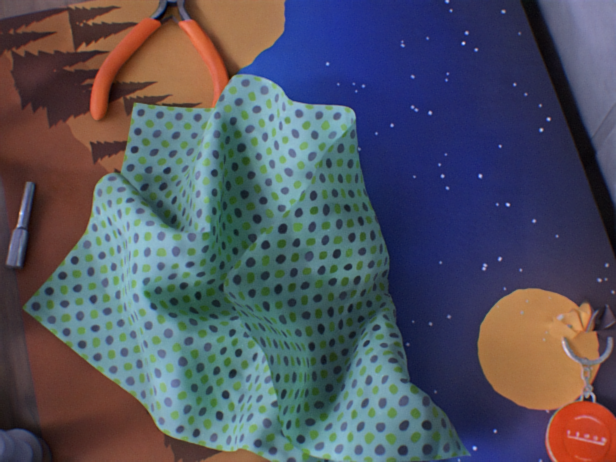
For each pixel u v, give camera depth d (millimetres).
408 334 593
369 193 622
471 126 638
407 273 605
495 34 661
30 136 633
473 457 569
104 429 572
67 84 645
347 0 668
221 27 660
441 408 578
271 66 651
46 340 589
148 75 648
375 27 662
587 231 615
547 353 590
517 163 630
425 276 605
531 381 584
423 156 631
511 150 633
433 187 624
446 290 602
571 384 584
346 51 655
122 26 660
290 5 666
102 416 575
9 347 588
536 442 572
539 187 625
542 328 594
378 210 619
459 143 634
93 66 650
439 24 663
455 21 664
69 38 657
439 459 568
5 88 644
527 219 618
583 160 671
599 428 564
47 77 647
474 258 609
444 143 634
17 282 602
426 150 632
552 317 596
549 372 586
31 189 613
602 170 643
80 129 635
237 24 661
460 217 618
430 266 607
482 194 623
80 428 572
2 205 618
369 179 625
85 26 660
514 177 627
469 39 659
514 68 653
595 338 592
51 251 607
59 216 615
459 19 664
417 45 657
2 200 619
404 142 634
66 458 566
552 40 677
